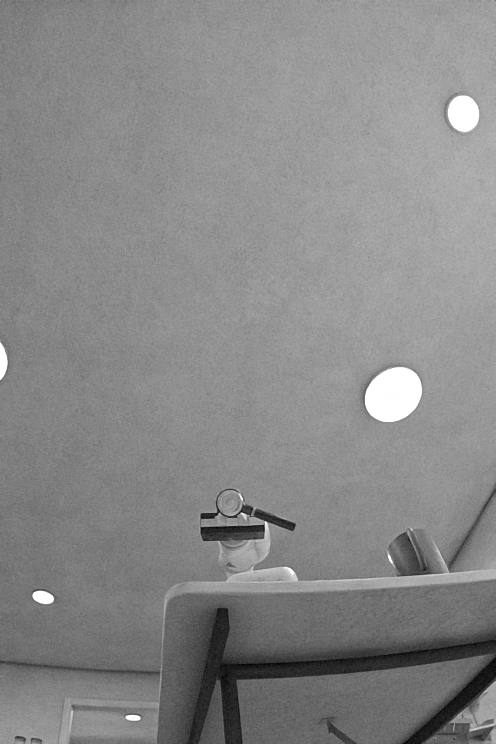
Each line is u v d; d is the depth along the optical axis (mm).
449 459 2713
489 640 687
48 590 3341
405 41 1451
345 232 1943
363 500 2881
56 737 3487
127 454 2621
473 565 3043
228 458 2653
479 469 2773
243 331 2218
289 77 1569
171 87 1594
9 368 2294
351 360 2314
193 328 2205
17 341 2212
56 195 1829
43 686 3875
